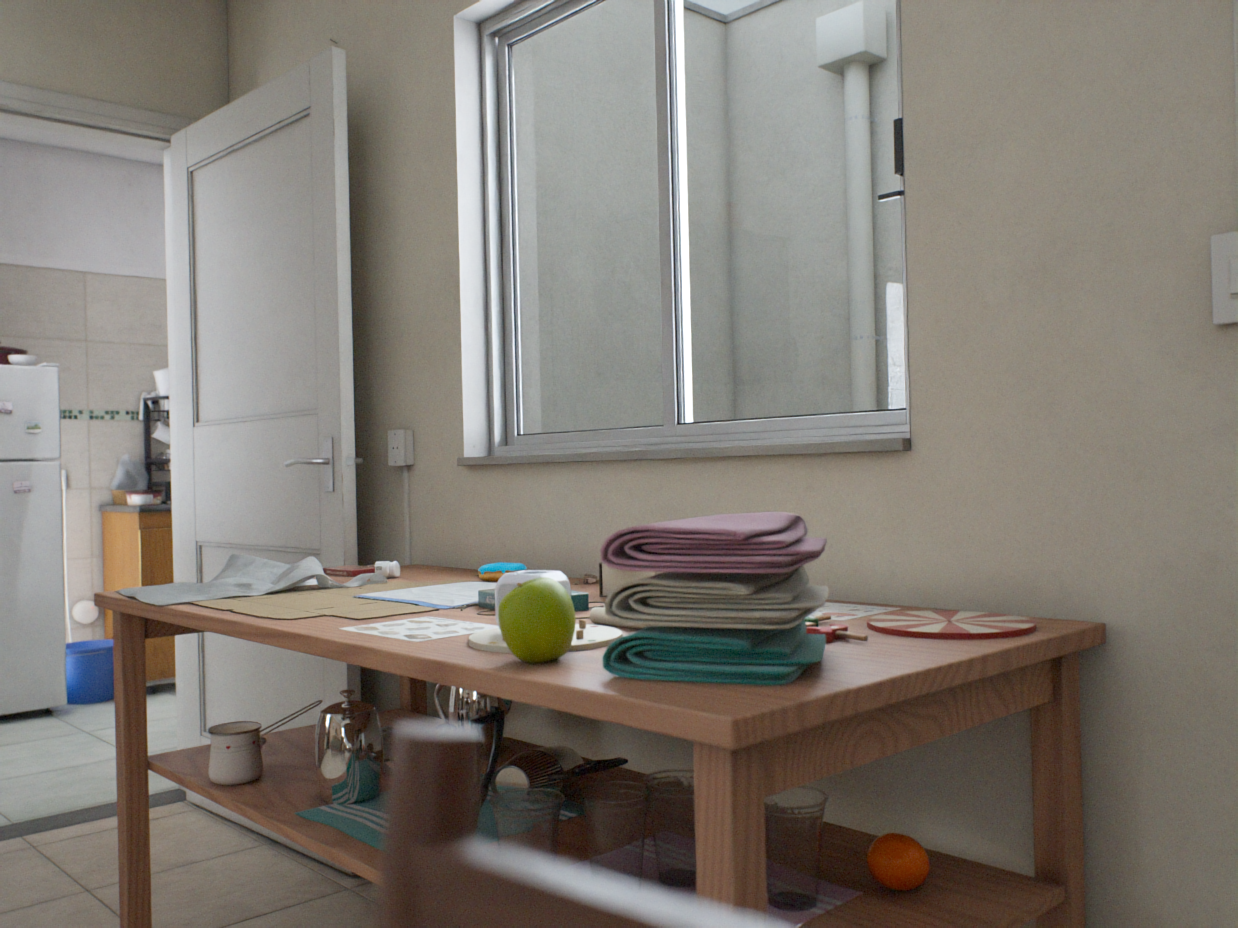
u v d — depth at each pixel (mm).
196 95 3447
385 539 2862
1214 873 1399
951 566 1663
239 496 3079
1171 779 1435
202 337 3257
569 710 1132
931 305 1681
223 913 2496
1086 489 1510
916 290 1700
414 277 2739
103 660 4914
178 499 3481
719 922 269
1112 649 1488
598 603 1835
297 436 2843
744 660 1141
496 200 2645
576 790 1938
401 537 2805
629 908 279
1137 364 1457
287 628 1621
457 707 2181
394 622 1654
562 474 2332
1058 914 1463
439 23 2640
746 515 1304
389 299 2827
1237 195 1366
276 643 1622
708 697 1062
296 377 2865
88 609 5329
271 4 3286
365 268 2912
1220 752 1391
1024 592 1578
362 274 2924
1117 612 1482
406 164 2757
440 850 325
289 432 2872
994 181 1602
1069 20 1517
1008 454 1593
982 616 1513
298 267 2848
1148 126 1442
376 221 2867
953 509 1659
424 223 2702
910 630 1402
